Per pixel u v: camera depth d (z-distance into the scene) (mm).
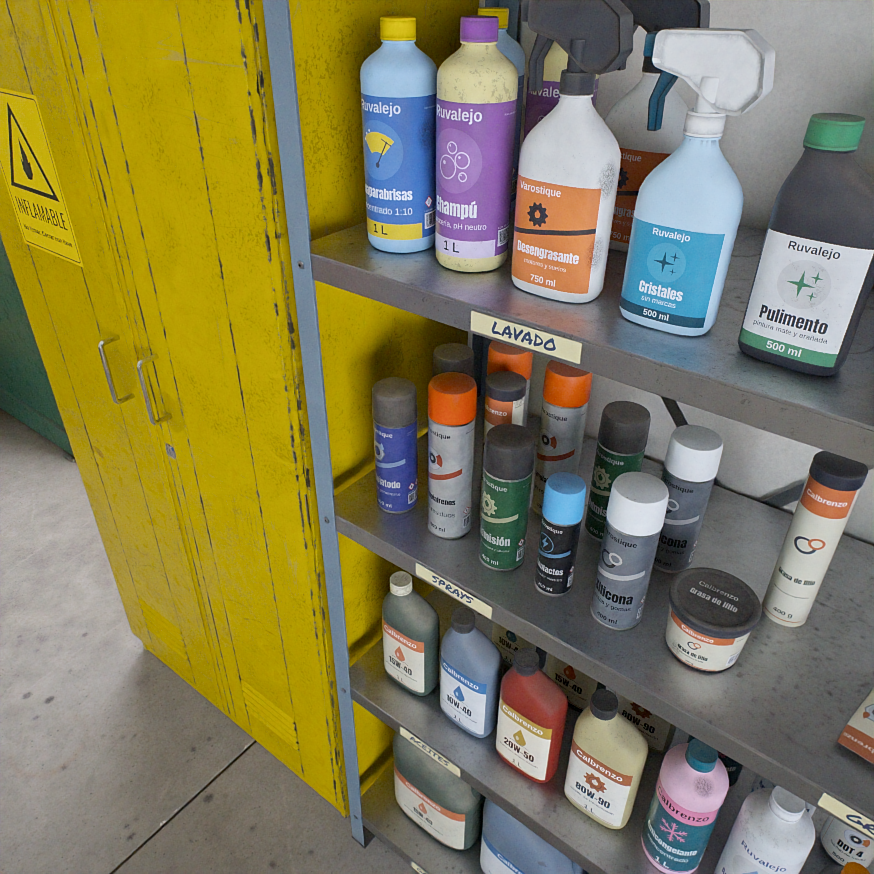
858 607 961
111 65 967
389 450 1051
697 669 874
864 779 764
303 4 846
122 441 1496
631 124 817
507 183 792
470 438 983
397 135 806
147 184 1036
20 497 2677
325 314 1053
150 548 1666
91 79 1008
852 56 841
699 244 647
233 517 1332
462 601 1004
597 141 678
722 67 593
